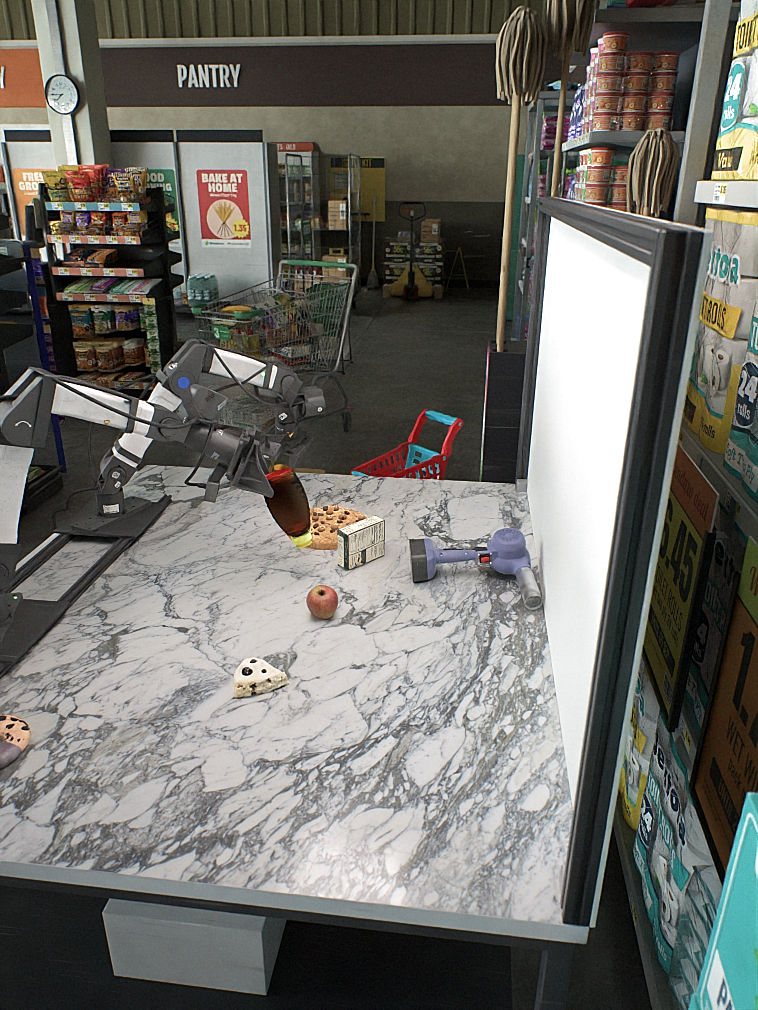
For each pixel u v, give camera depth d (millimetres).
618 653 719
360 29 10314
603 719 743
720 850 1031
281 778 1062
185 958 1250
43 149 8550
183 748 1117
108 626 1420
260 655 1336
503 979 1291
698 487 1210
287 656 1334
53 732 1147
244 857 938
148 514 1829
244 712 1193
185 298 8610
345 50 10357
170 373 1723
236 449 1465
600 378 985
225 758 1098
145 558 1675
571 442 1226
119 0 10522
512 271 8442
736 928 635
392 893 892
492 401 3034
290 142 10853
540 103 5285
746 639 979
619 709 735
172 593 1534
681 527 1291
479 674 1289
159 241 5032
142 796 1030
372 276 11291
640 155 2654
